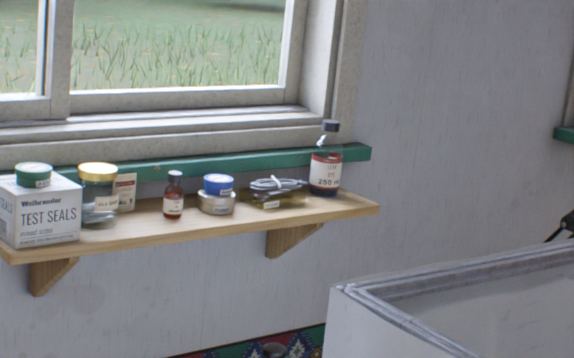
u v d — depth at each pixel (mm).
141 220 1632
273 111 1946
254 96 1957
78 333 1747
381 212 2147
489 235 2409
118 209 1656
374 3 1968
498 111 2301
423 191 2214
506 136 2345
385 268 2205
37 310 1682
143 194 1753
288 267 2021
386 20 2001
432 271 1048
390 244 2194
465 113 2230
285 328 2063
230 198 1710
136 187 1740
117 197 1571
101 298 1757
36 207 1442
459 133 2236
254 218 1708
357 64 1969
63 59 1645
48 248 1458
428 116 2157
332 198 1882
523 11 2260
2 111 1603
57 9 1614
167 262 1827
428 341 876
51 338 1715
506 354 1203
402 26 2034
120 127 1692
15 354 1678
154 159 1732
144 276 1803
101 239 1521
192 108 1881
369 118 2047
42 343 1706
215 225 1648
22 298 1658
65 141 1622
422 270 1046
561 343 1265
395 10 2009
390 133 2098
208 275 1896
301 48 1997
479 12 2168
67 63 1652
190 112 1844
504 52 2257
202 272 1885
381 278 1009
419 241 2252
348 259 2124
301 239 1880
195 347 1925
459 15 2131
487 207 2374
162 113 1809
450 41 2135
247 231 1688
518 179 2420
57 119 1674
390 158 2119
